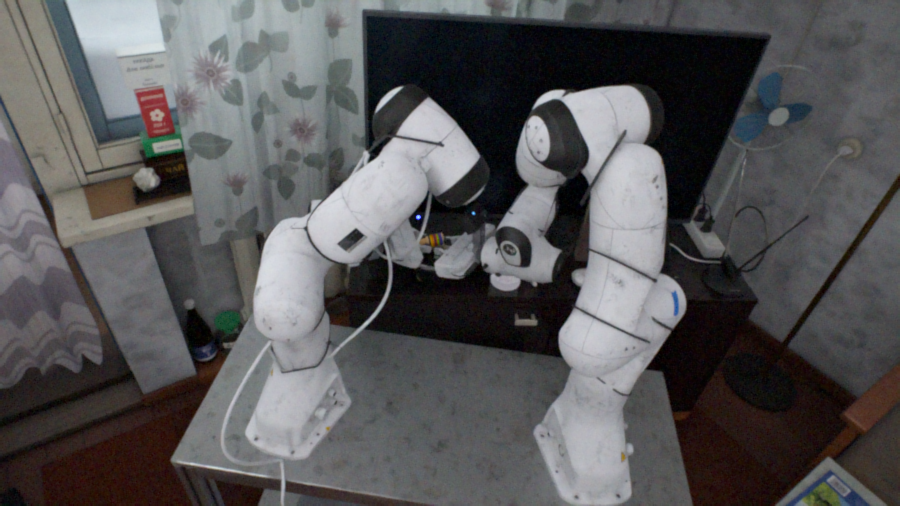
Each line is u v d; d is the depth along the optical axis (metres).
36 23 1.235
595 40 1.257
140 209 1.429
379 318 1.450
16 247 1.648
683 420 1.998
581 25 1.234
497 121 1.379
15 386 1.861
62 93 1.343
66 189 1.476
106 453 1.756
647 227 0.766
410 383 1.178
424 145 0.835
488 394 1.169
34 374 1.904
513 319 1.475
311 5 1.266
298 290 0.843
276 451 1.026
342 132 1.581
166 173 1.516
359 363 1.211
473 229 1.239
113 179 1.598
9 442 1.736
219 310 2.031
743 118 1.827
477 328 1.492
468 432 1.095
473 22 1.220
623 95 0.798
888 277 1.855
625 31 1.246
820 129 1.899
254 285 1.881
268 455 1.029
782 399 2.085
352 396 1.143
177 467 1.022
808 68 1.872
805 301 2.130
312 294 0.860
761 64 2.002
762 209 2.168
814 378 2.176
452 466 1.036
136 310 1.675
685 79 1.327
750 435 1.971
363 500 1.008
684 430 1.965
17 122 1.325
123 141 1.496
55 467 1.707
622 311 0.809
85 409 1.848
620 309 0.809
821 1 1.778
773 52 1.954
